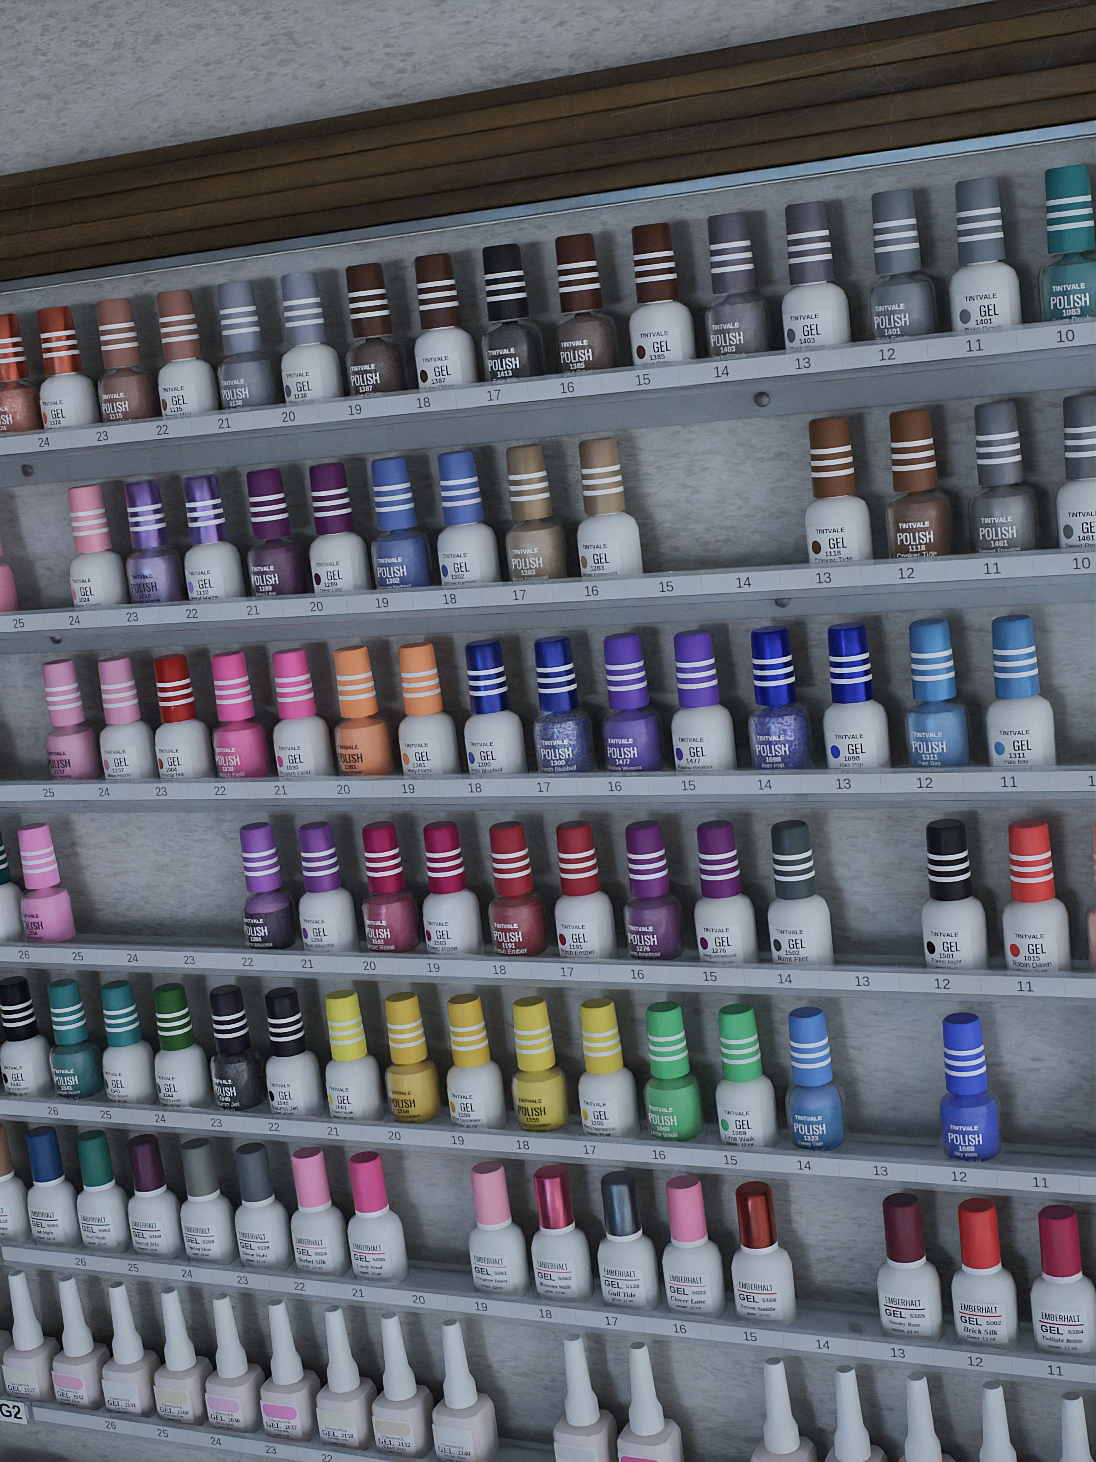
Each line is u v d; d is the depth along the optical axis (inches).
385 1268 43.37
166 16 40.32
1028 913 35.55
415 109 37.65
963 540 35.87
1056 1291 37.07
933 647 35.27
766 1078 39.16
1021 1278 38.74
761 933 39.30
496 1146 40.67
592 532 37.18
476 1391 43.85
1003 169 34.11
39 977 47.23
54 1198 46.99
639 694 37.95
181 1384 46.42
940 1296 38.50
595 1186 42.24
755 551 37.52
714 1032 40.23
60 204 41.35
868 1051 38.95
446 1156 43.63
